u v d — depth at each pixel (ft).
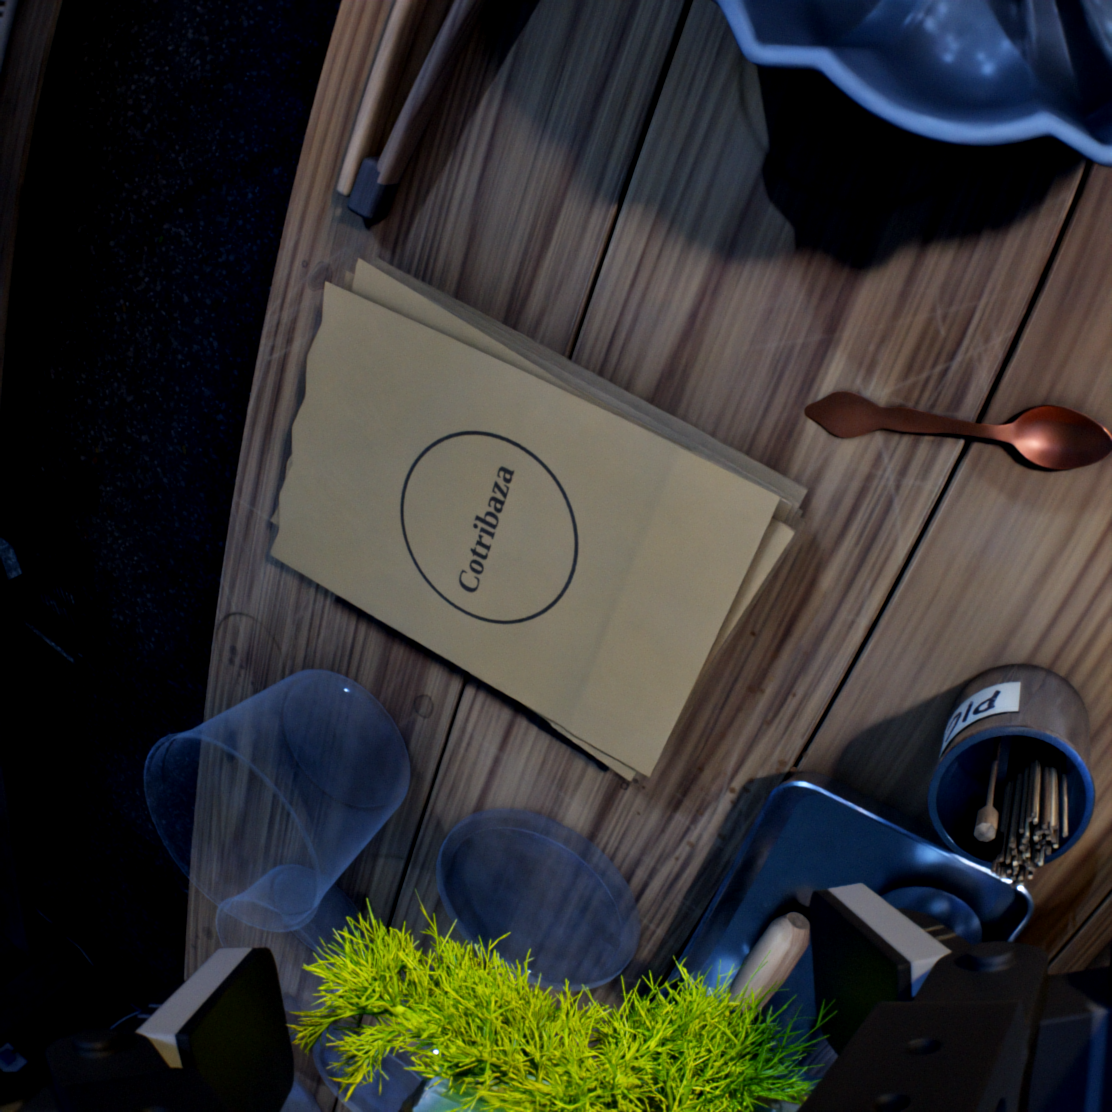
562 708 1.436
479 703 1.629
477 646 1.461
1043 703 1.125
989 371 1.126
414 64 1.294
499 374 1.296
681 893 1.591
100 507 6.216
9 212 4.546
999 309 1.095
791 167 1.142
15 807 6.824
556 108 1.236
